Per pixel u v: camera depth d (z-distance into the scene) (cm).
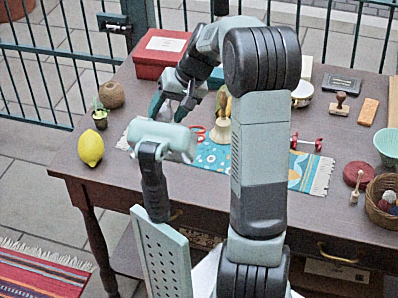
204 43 96.1
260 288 85.5
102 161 153.8
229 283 86.4
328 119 162.1
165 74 113.8
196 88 114.0
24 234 235.5
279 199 81.3
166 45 177.9
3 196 252.4
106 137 161.0
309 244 143.2
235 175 82.2
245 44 72.1
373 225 132.8
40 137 281.5
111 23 208.5
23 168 265.4
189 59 108.7
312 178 144.9
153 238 83.4
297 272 181.5
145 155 71.1
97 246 180.4
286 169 80.1
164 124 74.2
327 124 160.5
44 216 242.6
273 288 85.1
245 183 79.5
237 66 72.7
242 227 82.0
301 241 143.4
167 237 78.8
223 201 141.1
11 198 251.3
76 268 221.6
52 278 217.8
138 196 146.6
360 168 143.9
